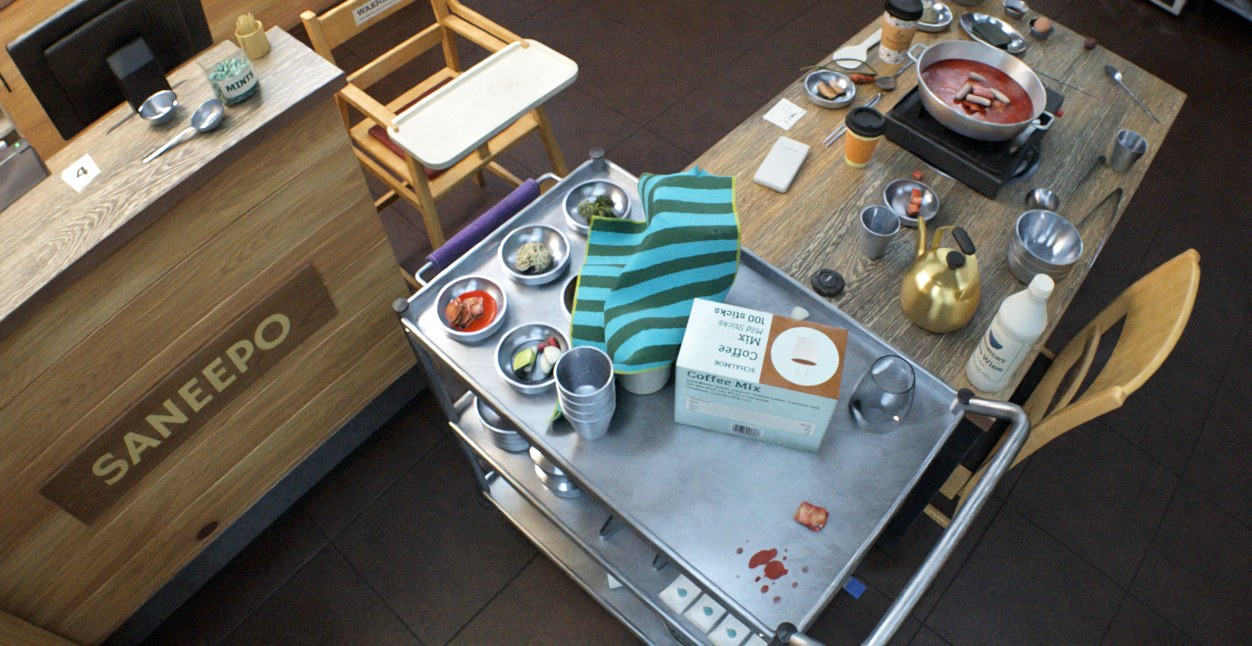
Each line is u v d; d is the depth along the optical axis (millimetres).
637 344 1029
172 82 1479
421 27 3004
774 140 1583
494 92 1630
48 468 1164
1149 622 1718
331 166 1348
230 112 1157
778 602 951
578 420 1003
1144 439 2001
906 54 1730
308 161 1299
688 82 2790
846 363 1144
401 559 1824
